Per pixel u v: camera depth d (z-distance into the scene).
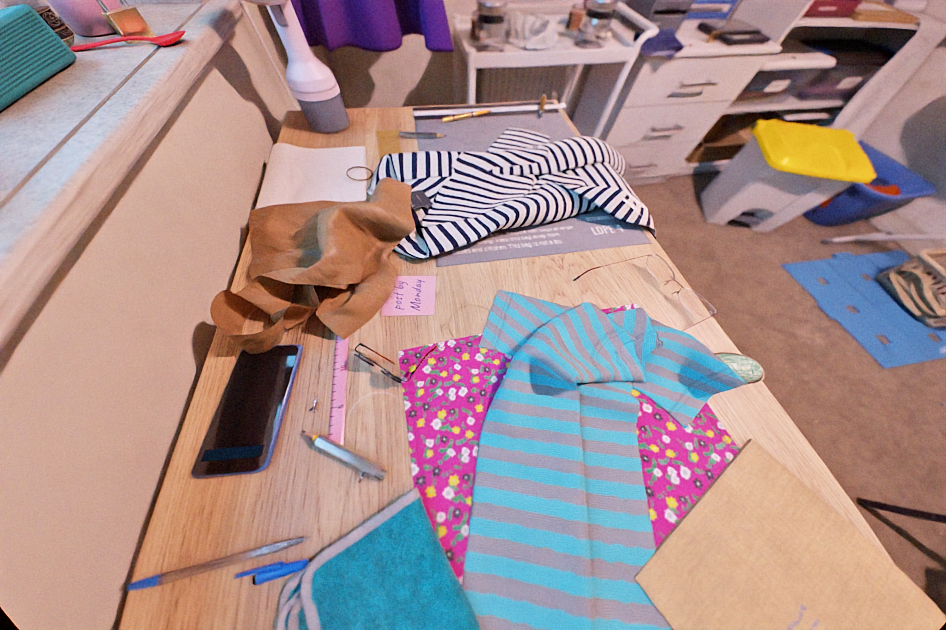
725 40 1.143
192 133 0.442
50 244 0.227
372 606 0.234
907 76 1.392
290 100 0.812
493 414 0.317
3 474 0.212
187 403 0.367
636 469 0.301
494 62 0.984
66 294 0.266
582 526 0.265
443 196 0.518
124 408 0.299
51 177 0.249
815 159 1.222
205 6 0.503
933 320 1.235
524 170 0.554
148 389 0.324
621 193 0.481
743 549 0.269
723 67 1.197
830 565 0.266
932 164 1.405
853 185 1.413
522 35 1.077
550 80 1.429
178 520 0.271
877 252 1.501
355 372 0.349
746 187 1.367
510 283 0.430
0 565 0.198
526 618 0.239
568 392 0.330
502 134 0.654
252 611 0.241
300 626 0.229
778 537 0.275
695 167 1.792
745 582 0.257
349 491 0.285
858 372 1.143
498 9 0.904
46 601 0.219
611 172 0.573
